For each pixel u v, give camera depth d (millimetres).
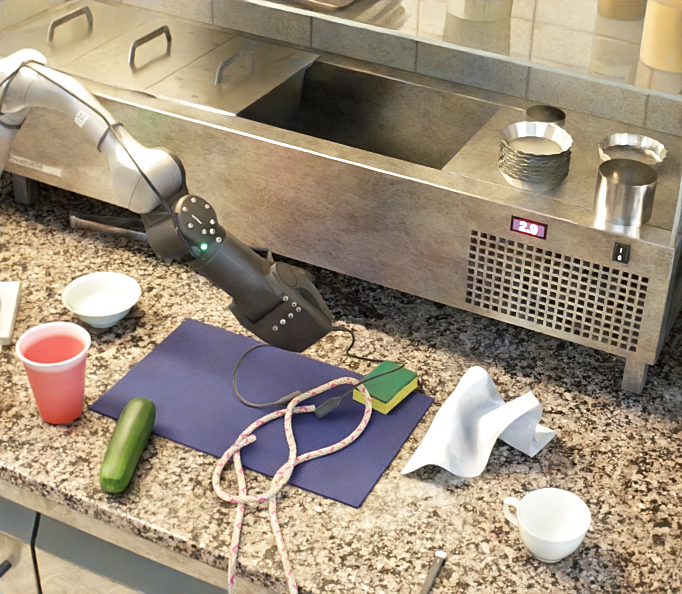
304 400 1668
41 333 1585
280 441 1588
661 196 1652
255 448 1571
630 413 1711
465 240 1643
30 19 2017
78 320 1787
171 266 1939
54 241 1972
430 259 1679
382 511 1496
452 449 1553
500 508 1519
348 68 1949
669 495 1566
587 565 1444
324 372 1727
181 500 1479
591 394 1742
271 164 1713
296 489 1516
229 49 1957
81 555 1542
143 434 1528
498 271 1651
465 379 1628
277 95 1889
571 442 1644
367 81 1945
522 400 1577
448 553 1443
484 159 1703
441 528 1479
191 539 1423
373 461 1570
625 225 1568
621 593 1408
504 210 1600
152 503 1469
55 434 1561
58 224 2020
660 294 1565
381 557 1427
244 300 1543
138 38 1966
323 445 1589
